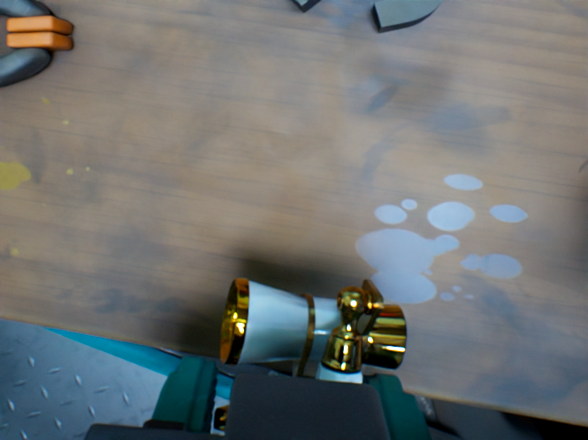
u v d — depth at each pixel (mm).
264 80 317
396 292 301
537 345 294
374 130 310
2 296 316
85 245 315
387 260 303
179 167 316
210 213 312
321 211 308
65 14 329
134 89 322
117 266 313
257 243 309
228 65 319
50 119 323
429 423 873
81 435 769
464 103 308
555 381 292
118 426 169
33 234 318
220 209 312
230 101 317
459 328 298
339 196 308
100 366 776
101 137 320
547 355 294
